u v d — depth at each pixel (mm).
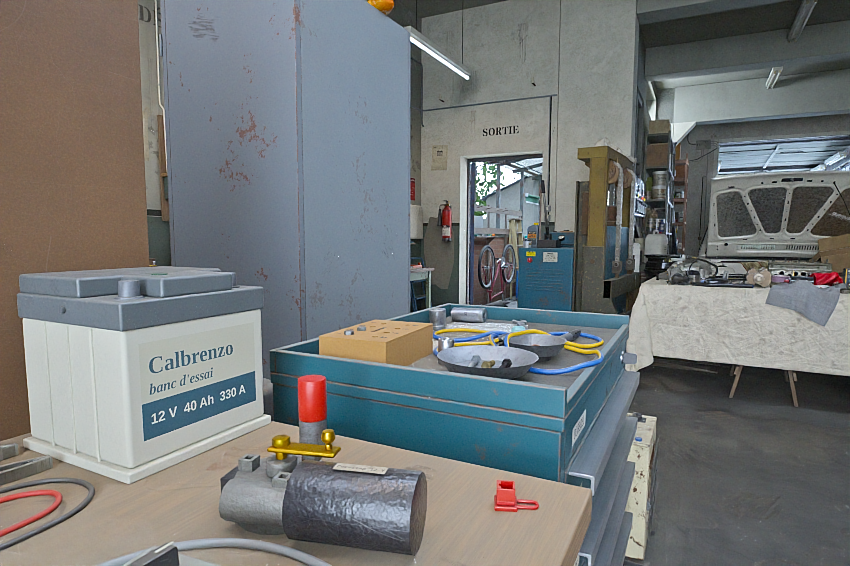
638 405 3481
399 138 1748
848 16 6077
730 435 2952
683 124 9034
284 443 431
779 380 4093
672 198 9166
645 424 1888
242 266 1430
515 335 859
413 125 6192
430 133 6318
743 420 3195
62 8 623
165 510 441
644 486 1701
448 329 1069
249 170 1388
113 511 438
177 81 1483
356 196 1545
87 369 507
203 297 553
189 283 539
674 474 2465
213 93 1423
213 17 1400
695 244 10446
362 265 1590
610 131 5395
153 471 506
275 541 397
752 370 4402
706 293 3498
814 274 3602
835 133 9269
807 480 2400
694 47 6912
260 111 1353
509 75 5820
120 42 687
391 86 1687
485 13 5881
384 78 1648
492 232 8572
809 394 3726
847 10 5917
